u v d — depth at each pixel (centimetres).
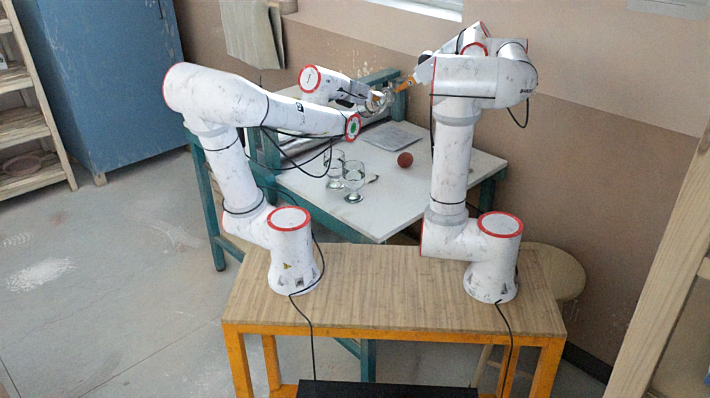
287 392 202.9
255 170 201.3
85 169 379.8
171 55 354.7
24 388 225.0
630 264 194.1
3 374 231.2
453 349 239.1
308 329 141.7
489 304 144.9
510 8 189.2
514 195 219.8
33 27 317.1
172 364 234.0
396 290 149.9
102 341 245.7
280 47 292.2
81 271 287.0
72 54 313.6
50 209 337.5
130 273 285.1
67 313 261.0
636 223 186.3
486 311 142.7
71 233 315.9
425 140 225.1
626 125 175.6
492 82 117.7
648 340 99.6
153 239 310.0
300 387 192.6
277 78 312.3
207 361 235.1
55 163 355.1
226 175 134.8
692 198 84.1
